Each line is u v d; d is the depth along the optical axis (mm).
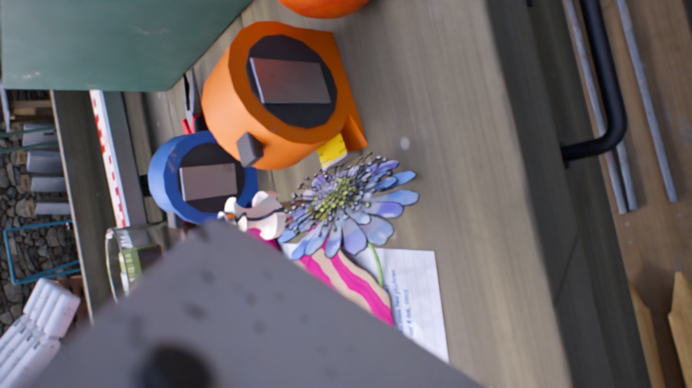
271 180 330
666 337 657
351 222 199
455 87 191
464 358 207
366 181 199
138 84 433
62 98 583
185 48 368
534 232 172
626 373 282
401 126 219
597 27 234
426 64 202
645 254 665
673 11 599
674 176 623
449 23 189
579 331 179
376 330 60
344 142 251
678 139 614
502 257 184
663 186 635
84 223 575
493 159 181
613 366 272
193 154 310
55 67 358
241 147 216
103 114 512
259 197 252
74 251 5740
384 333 61
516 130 174
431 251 213
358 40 235
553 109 278
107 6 281
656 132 623
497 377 194
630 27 632
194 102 402
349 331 52
